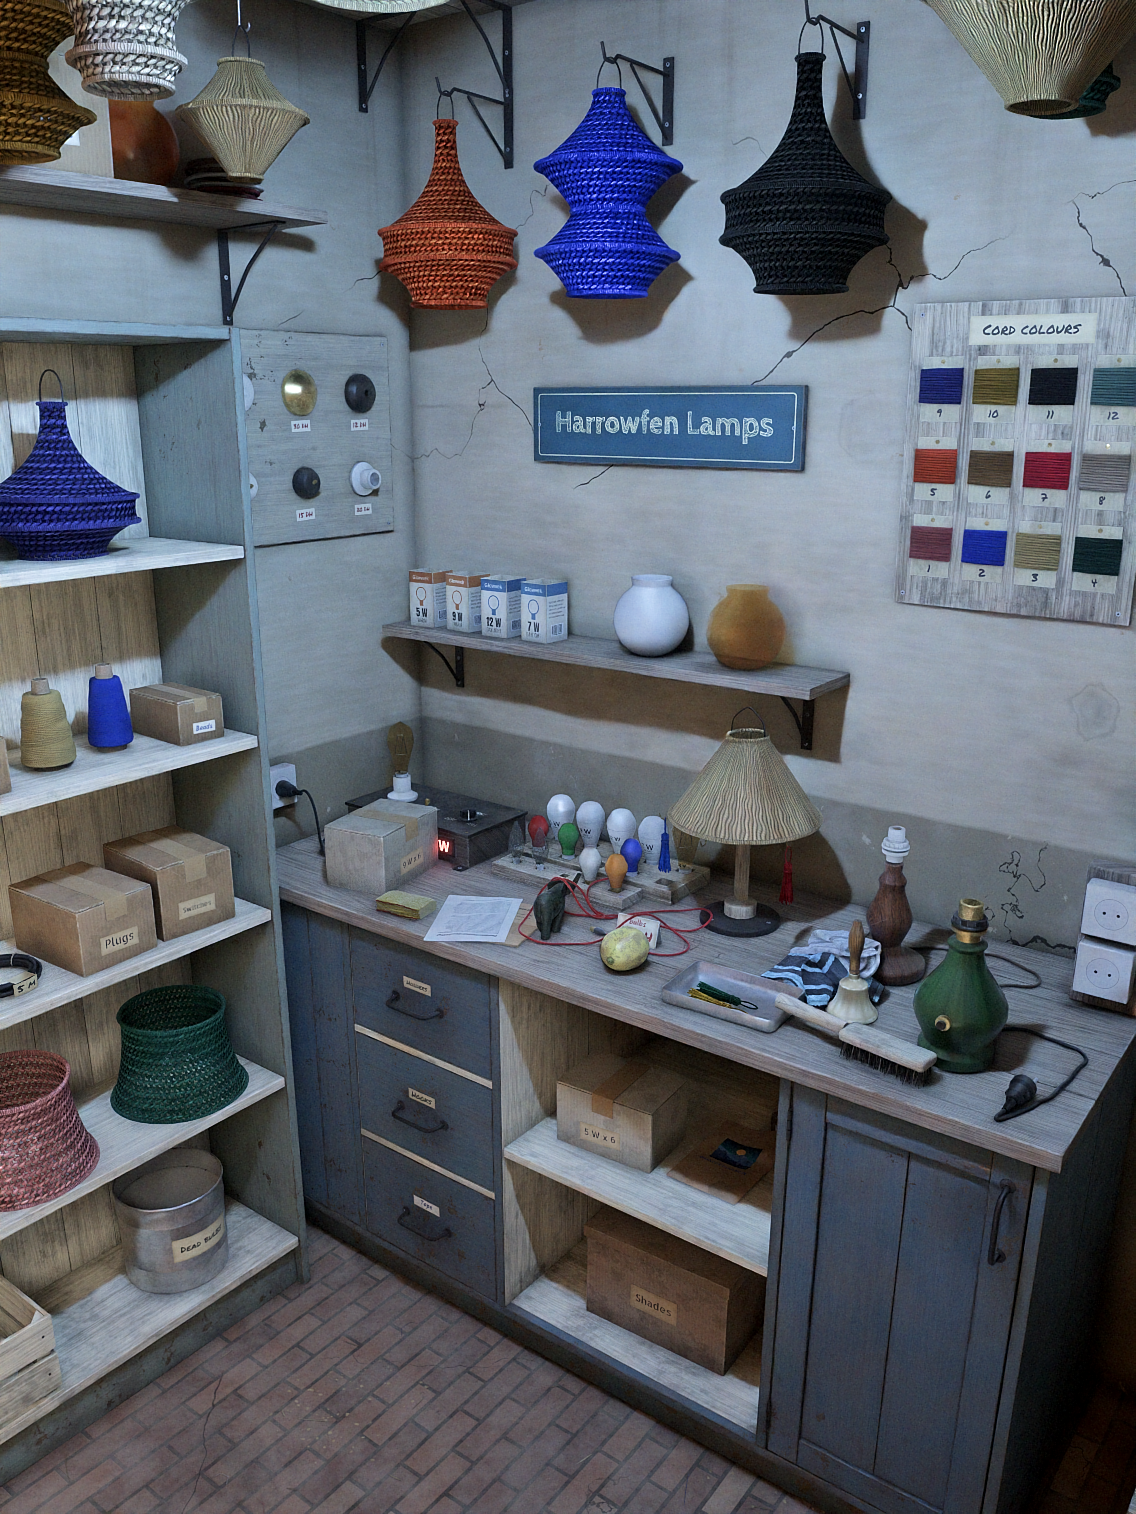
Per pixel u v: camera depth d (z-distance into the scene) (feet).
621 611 7.605
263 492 7.947
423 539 9.170
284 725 8.500
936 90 6.220
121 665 7.334
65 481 6.103
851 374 6.868
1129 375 5.945
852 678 7.308
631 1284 7.296
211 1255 7.697
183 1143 8.375
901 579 6.935
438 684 9.428
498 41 7.751
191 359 6.715
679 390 7.500
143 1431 7.021
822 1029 6.091
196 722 6.943
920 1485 5.976
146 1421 7.094
